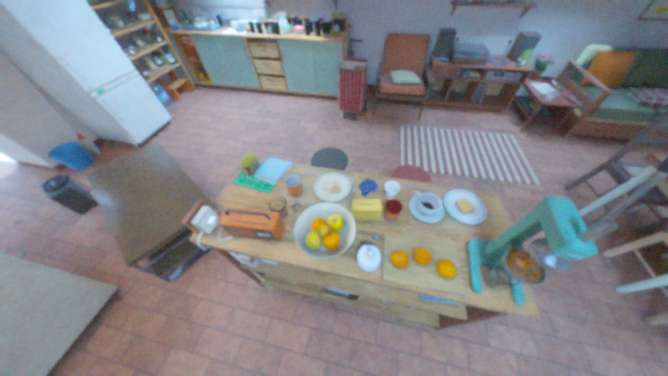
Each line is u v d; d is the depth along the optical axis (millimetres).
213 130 2964
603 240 1826
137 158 1964
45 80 2137
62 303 1272
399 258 798
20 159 2476
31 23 1740
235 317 1507
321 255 822
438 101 3186
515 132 2813
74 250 1854
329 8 2947
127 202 1638
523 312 722
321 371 1313
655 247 1778
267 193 1071
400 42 2896
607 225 434
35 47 1840
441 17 2765
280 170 1153
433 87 3393
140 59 3120
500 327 1441
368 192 1055
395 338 1412
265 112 3240
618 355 1336
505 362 1324
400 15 2840
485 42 2867
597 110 2410
